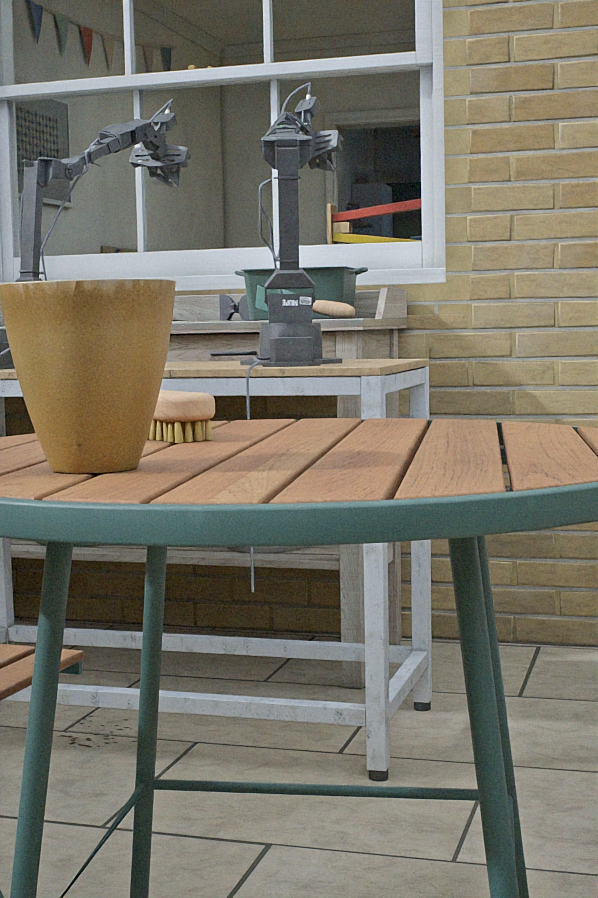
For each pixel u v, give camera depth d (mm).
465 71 3228
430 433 1363
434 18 3276
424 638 2753
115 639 2966
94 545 3212
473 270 3275
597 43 3128
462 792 1468
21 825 1092
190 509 858
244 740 2603
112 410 1028
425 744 2555
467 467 1039
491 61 3205
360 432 1393
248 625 3549
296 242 2505
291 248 2509
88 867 1999
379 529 860
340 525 857
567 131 3171
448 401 3325
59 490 965
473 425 1456
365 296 3323
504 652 3257
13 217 3762
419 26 3306
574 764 2419
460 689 2934
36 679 1092
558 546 3286
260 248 3543
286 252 2511
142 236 3643
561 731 2616
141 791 1498
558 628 3306
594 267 3188
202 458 1153
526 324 3249
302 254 3511
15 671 1460
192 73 3493
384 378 2301
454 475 987
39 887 1927
